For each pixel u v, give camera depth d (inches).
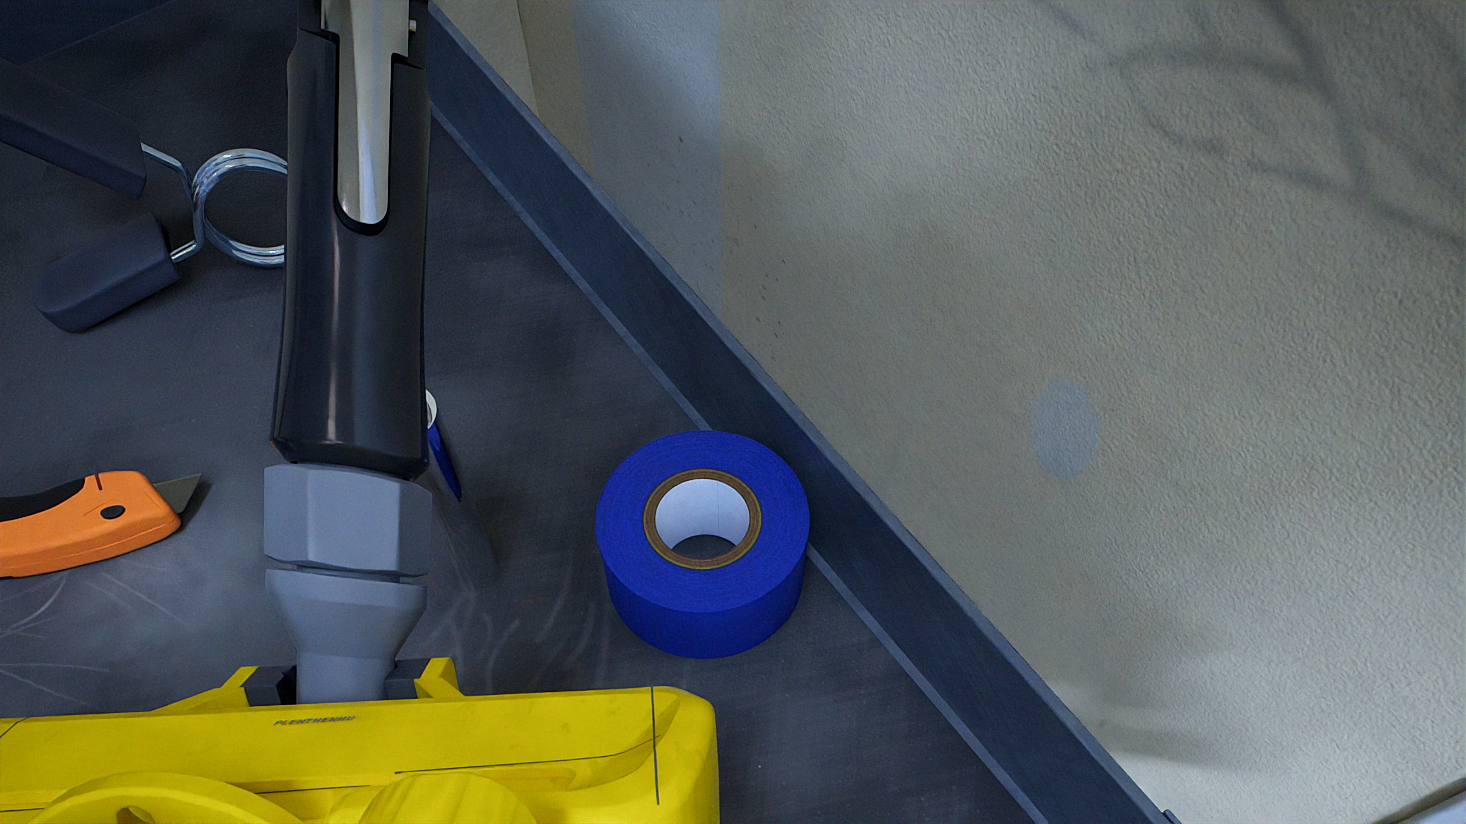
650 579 15.67
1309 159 13.04
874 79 18.88
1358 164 12.57
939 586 14.74
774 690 16.83
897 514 27.54
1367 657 16.77
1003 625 26.11
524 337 19.34
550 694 8.70
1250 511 17.12
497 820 5.03
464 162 20.87
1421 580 15.10
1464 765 16.34
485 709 8.43
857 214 21.60
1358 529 15.53
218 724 8.36
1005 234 18.29
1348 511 15.50
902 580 15.63
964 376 21.63
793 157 22.38
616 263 18.08
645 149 27.86
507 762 7.63
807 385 27.71
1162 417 17.59
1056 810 15.63
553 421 18.68
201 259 20.05
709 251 28.07
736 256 27.00
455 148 21.01
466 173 20.77
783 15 20.01
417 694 10.03
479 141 20.49
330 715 8.43
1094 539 21.04
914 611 15.89
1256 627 18.53
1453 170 11.73
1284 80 12.75
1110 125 15.21
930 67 17.56
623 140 28.66
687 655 16.90
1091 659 23.61
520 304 19.61
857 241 22.13
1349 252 13.27
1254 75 13.03
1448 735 16.27
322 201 8.66
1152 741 23.40
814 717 16.66
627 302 18.68
